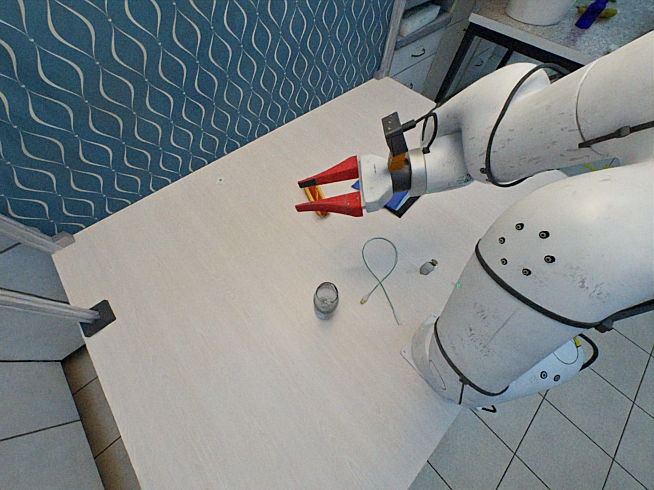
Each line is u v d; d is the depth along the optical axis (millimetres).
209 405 447
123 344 495
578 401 1058
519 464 951
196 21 494
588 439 993
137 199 669
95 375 1072
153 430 428
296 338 507
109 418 998
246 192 696
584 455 968
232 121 703
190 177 721
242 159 761
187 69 540
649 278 108
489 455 963
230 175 727
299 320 525
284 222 648
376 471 407
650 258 105
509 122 224
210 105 629
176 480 397
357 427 435
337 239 626
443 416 446
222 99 640
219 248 607
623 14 1165
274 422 437
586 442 989
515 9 1094
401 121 870
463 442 981
